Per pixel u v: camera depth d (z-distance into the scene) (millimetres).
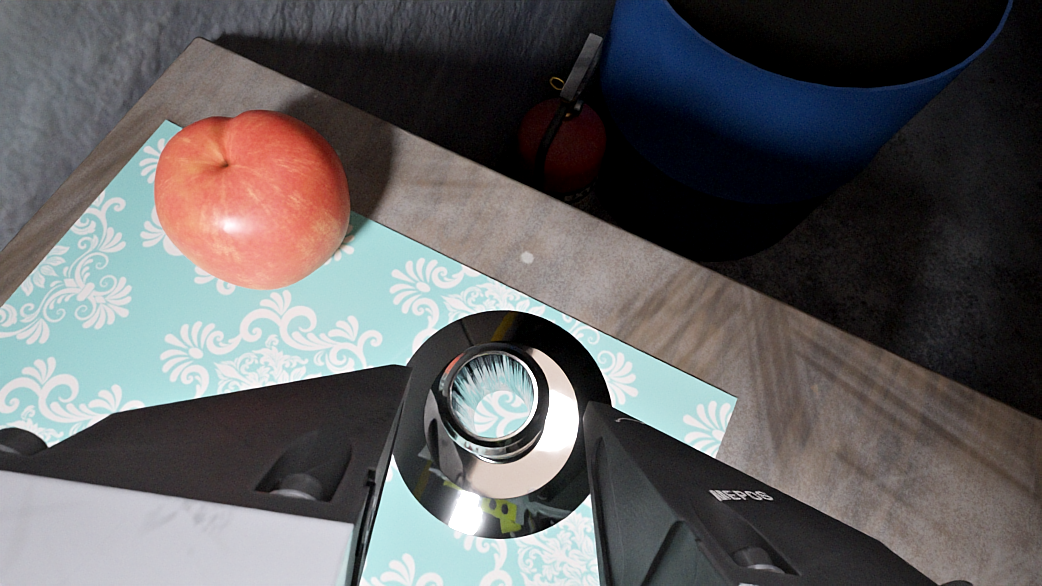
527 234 308
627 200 1204
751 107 805
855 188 1354
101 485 51
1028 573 253
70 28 290
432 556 252
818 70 1274
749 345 288
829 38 1211
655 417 274
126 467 55
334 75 508
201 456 60
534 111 944
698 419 274
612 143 1130
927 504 263
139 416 66
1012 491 265
